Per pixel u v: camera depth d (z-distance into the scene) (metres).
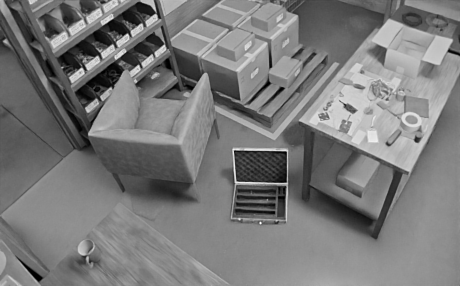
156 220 2.915
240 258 2.646
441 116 3.268
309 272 2.523
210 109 2.974
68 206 3.080
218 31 3.616
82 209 3.047
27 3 2.231
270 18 3.466
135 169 2.751
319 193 2.916
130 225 1.856
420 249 2.523
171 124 2.868
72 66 2.909
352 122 2.206
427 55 2.276
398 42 2.545
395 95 2.311
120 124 2.729
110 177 3.233
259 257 2.636
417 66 2.309
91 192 3.150
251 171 2.937
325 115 2.249
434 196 2.773
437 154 3.014
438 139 3.110
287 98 3.418
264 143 3.294
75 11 2.622
